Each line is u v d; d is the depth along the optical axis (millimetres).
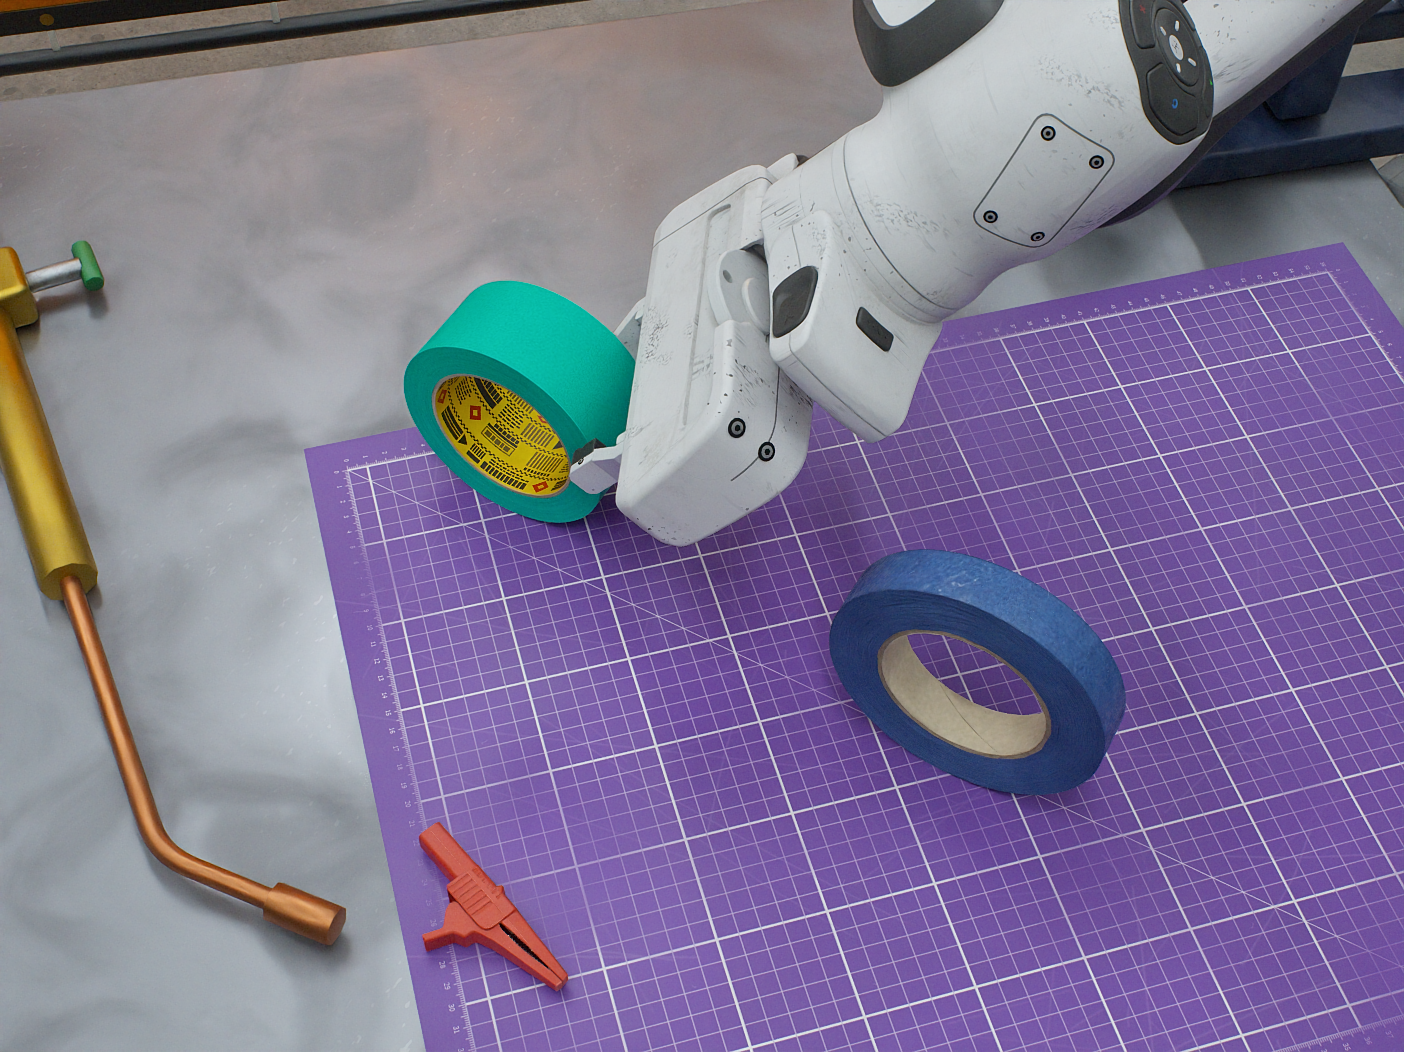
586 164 1098
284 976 784
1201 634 897
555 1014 773
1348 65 2554
